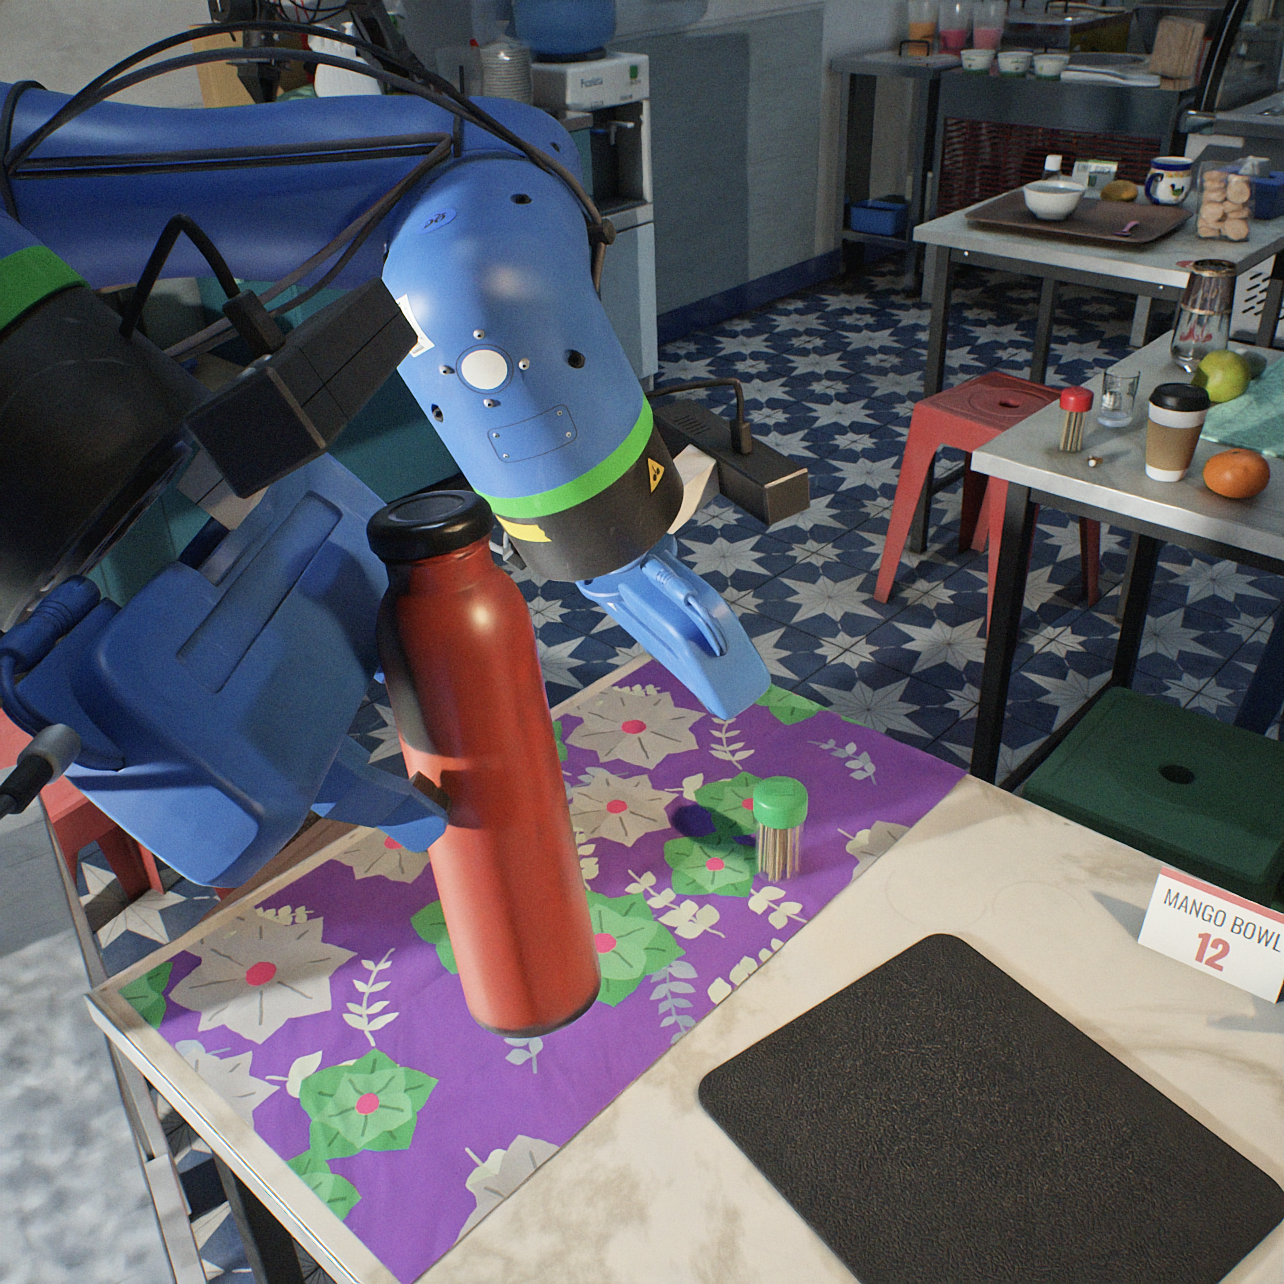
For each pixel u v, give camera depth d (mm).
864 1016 815
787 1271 673
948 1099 759
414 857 963
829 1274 671
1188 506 1431
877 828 975
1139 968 846
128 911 1982
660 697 1136
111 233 660
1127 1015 813
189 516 2687
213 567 386
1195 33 3786
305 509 464
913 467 2549
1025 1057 783
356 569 456
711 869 941
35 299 360
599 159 3465
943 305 2597
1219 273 1706
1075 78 3872
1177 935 849
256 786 337
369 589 453
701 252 4219
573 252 599
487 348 569
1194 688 2410
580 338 593
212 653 367
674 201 4037
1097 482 1492
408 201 619
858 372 3935
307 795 351
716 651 660
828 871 935
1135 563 2084
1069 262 2340
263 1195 737
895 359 4023
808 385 3850
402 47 2778
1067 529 2986
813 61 4314
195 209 658
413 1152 742
